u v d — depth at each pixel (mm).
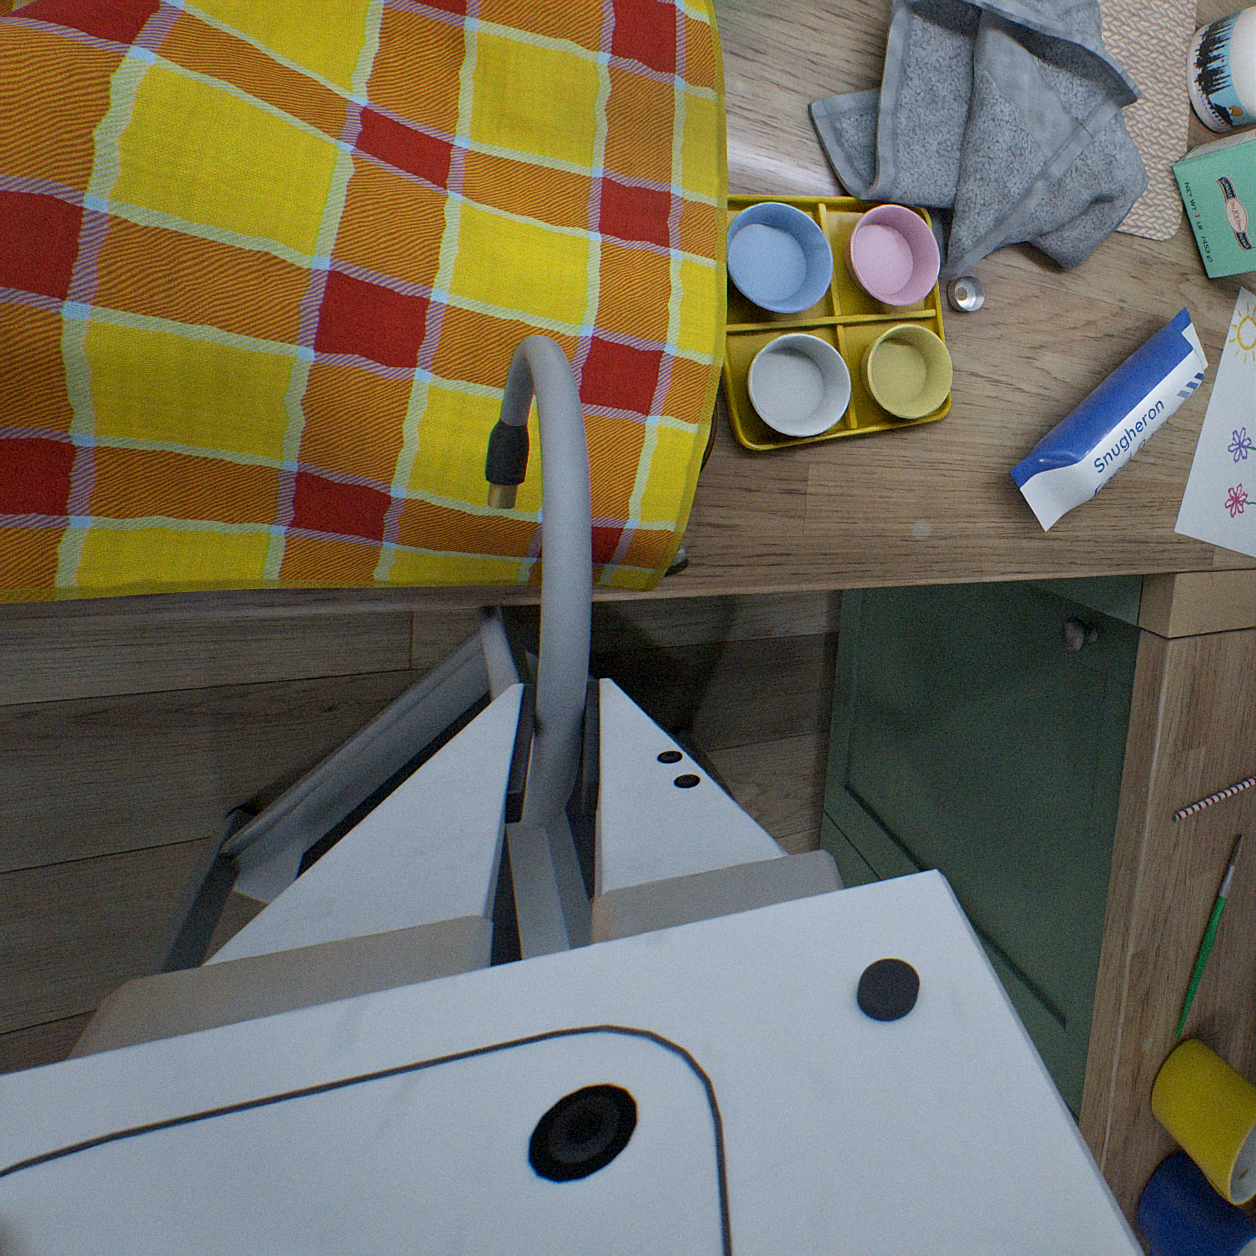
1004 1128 66
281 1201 51
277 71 226
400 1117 57
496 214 263
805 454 417
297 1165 53
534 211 274
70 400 203
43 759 842
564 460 136
